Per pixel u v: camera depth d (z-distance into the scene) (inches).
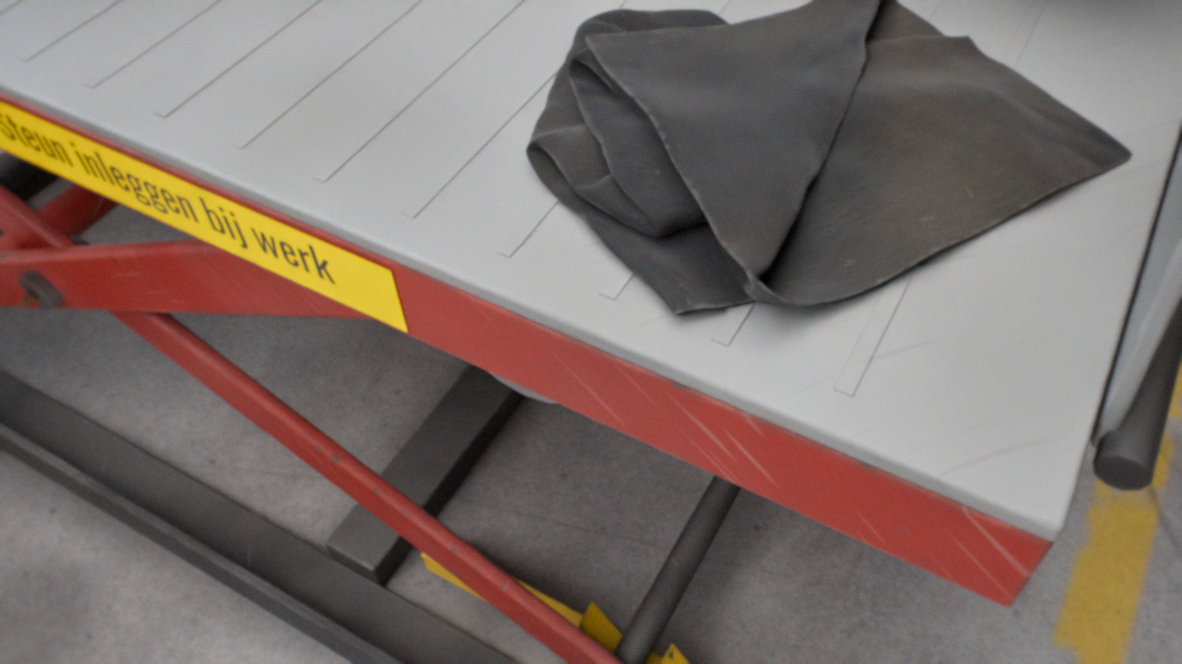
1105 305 12.27
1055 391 11.44
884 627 35.96
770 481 12.45
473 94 15.35
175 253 23.54
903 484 11.11
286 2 17.18
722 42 15.05
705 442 12.59
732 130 13.21
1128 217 13.26
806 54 14.81
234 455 41.44
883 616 36.23
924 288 12.52
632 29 15.73
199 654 35.89
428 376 43.91
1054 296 12.38
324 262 14.41
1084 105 14.83
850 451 11.17
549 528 38.88
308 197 13.90
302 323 46.10
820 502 12.20
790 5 16.76
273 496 40.11
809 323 12.19
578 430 41.86
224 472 40.90
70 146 16.10
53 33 16.68
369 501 31.34
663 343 12.04
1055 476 10.71
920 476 10.84
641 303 12.47
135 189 15.97
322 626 34.03
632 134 13.30
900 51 15.19
